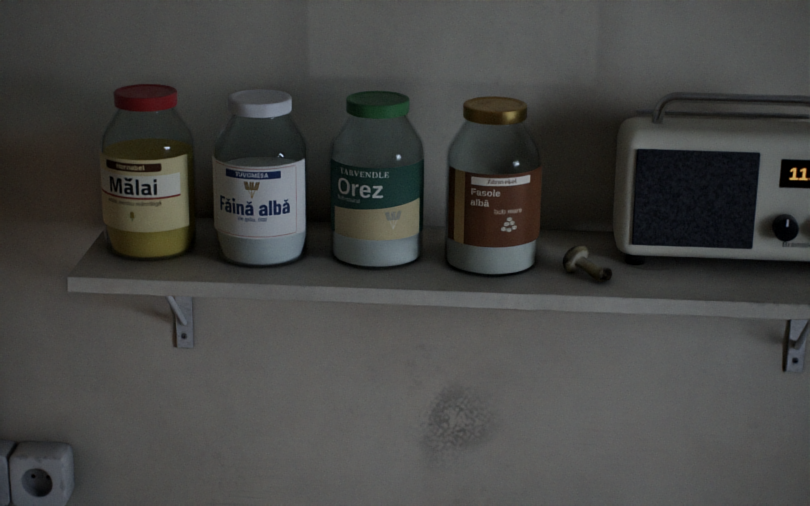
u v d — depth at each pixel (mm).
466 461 2073
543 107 1918
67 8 1920
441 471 2080
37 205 2002
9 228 2014
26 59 1943
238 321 2033
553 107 1917
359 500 2101
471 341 2019
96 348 2058
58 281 2032
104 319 2045
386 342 2028
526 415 2046
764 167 1788
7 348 2067
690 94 1807
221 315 2032
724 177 1792
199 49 1924
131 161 1798
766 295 1764
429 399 2048
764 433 2031
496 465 2071
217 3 1905
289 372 2050
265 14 1905
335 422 2068
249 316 2029
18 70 1948
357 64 1917
